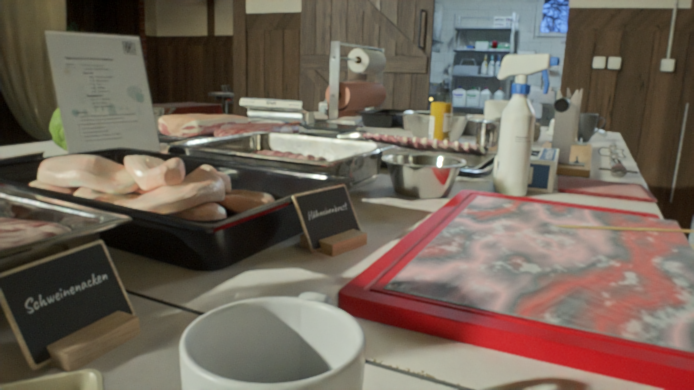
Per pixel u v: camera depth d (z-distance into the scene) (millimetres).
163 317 460
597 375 389
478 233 674
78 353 372
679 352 386
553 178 1023
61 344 376
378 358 406
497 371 392
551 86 7044
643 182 1183
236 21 4307
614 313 449
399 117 2241
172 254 570
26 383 288
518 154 965
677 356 384
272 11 4151
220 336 258
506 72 965
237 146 1172
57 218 573
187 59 7323
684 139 3085
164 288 521
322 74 4021
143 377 368
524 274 536
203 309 478
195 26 7148
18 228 498
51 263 399
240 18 4284
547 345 401
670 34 2995
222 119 1591
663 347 393
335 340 262
